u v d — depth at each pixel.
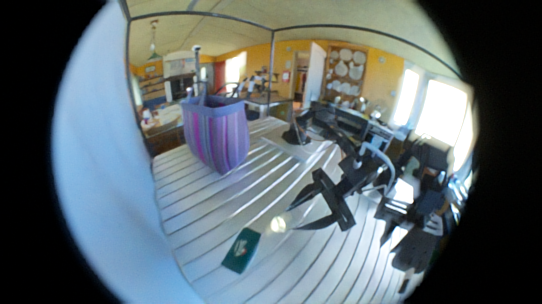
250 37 2.433
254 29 1.944
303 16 1.156
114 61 0.142
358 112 1.799
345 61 1.612
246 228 0.193
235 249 0.155
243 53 3.516
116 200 0.111
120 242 0.063
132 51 1.115
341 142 0.300
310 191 0.221
